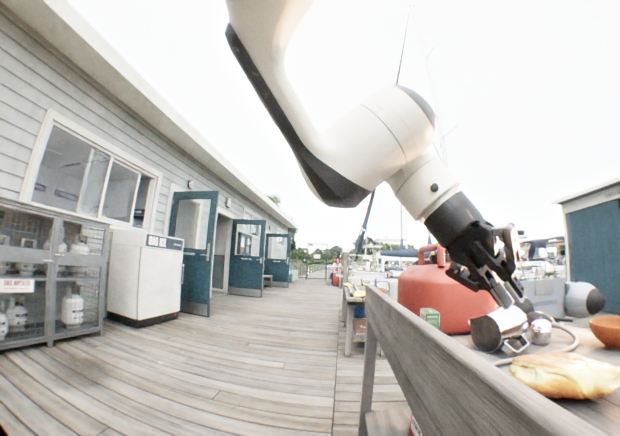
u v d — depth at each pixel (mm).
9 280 1061
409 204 335
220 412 1189
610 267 2603
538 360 222
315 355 2384
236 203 6993
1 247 1023
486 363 172
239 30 189
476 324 470
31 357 1057
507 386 126
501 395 121
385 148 262
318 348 2614
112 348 1701
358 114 269
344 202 284
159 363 1682
